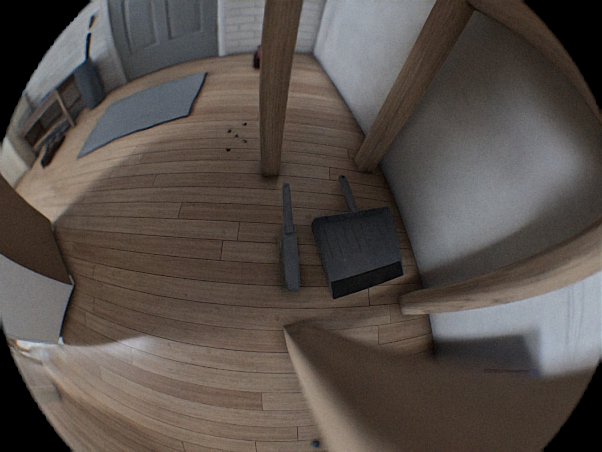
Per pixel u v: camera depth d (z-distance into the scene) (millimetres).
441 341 457
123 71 652
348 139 732
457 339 396
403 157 567
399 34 365
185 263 463
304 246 537
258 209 554
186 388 340
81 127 560
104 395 227
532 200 193
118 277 399
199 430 292
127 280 405
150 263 440
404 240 602
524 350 180
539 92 90
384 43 449
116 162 525
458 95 296
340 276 519
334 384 82
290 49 244
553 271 112
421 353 472
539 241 184
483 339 308
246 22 740
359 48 594
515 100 158
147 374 323
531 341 169
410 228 594
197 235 496
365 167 648
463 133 327
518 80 125
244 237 518
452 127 353
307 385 128
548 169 140
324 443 335
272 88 321
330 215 530
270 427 340
